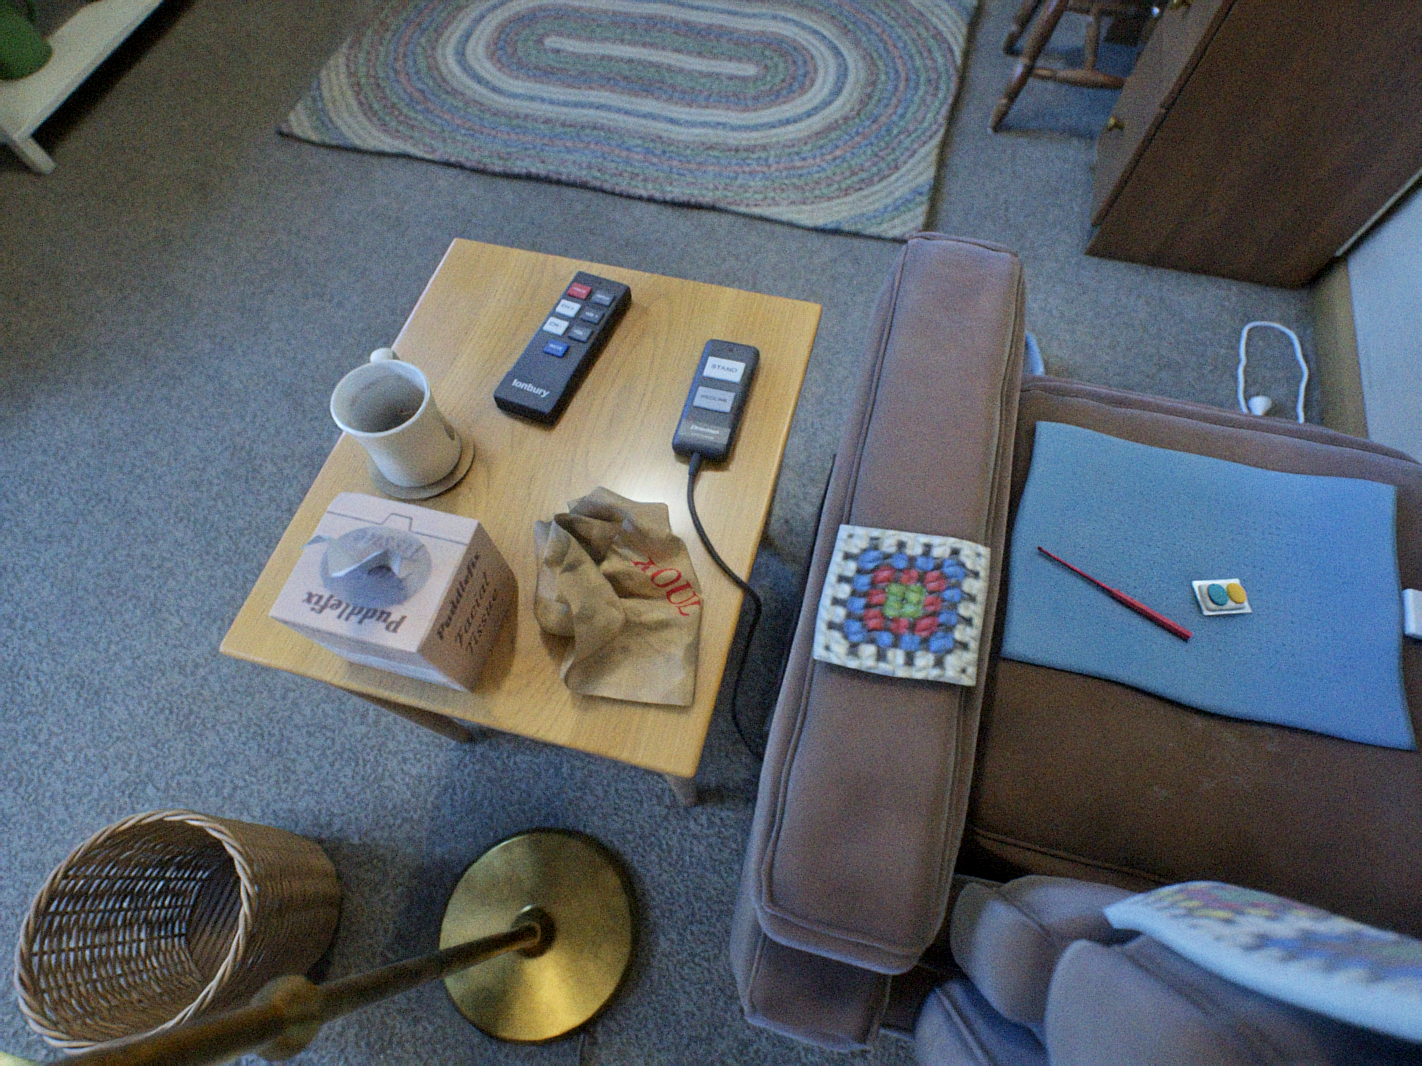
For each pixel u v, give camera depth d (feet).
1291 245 4.801
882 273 5.212
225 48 6.440
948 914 2.173
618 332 2.613
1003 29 6.381
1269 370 4.803
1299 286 5.050
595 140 5.810
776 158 5.690
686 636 2.046
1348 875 2.138
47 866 3.645
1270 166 4.394
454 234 5.440
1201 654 2.373
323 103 6.028
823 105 5.942
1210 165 4.476
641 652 2.083
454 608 1.820
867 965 1.685
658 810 3.711
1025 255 5.263
